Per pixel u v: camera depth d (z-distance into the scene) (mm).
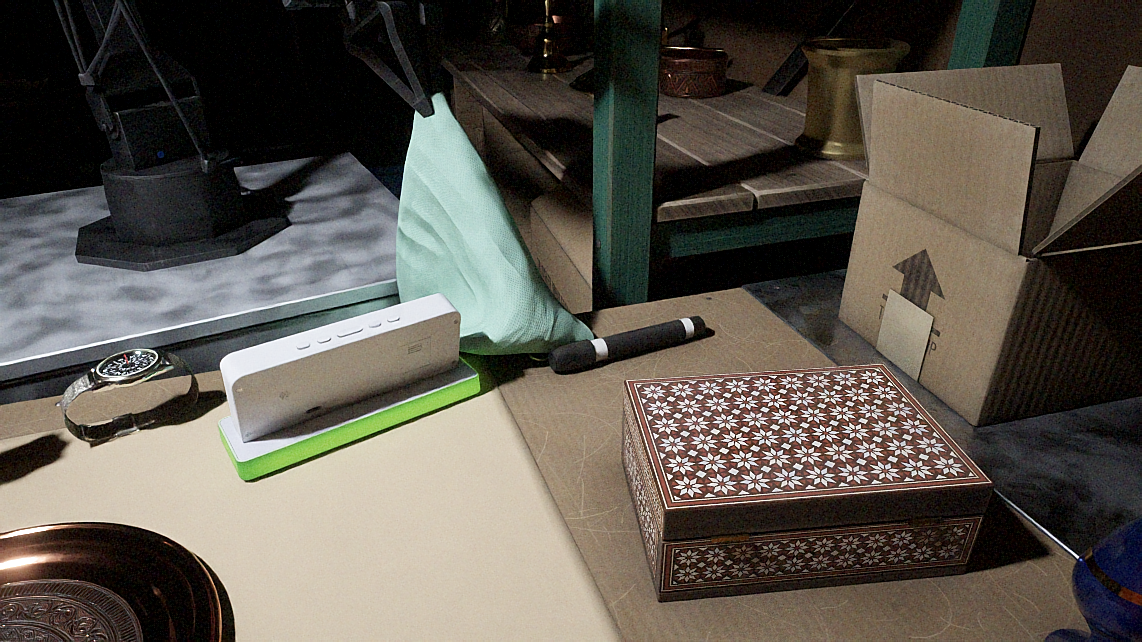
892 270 536
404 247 616
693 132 897
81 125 1677
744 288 669
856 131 777
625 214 654
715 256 1024
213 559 383
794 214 723
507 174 1288
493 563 379
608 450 461
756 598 358
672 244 694
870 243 557
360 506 417
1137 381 500
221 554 386
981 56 701
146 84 726
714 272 977
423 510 414
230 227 786
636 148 629
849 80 750
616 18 573
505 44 1583
